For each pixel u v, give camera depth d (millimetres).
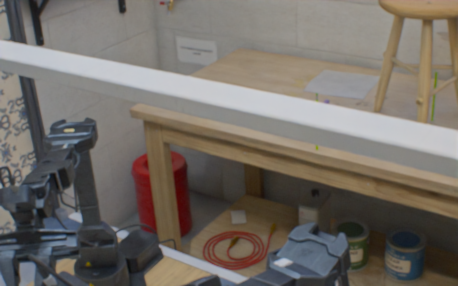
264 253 2812
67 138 1321
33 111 1771
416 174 1901
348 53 2726
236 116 490
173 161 3150
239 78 2663
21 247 986
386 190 2005
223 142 2303
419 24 2501
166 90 525
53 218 1924
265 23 2896
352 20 2654
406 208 2873
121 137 3220
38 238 1001
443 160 407
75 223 1893
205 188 3533
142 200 3106
